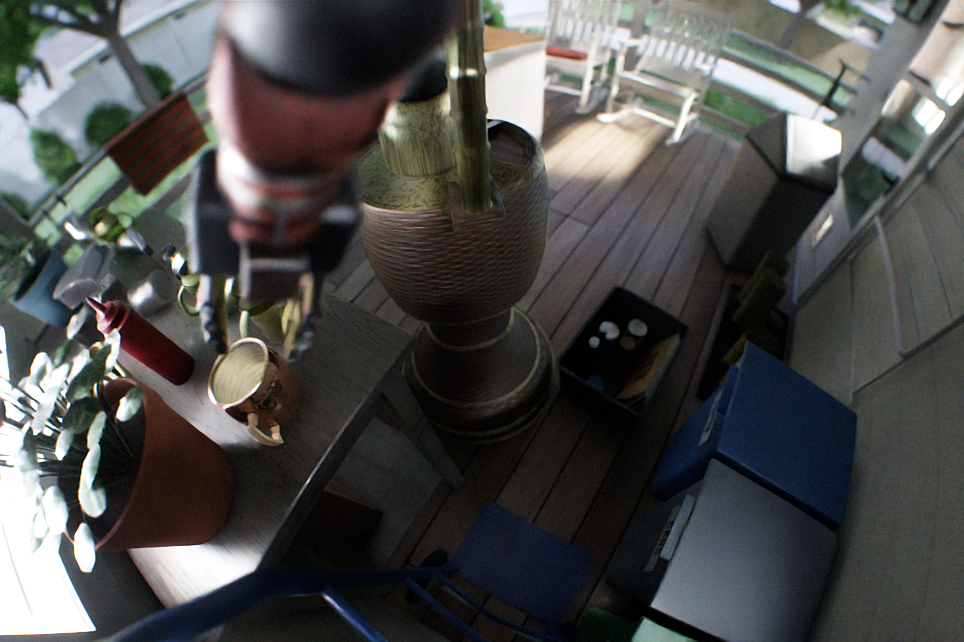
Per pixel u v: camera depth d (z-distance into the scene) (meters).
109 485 0.246
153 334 0.356
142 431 0.270
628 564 0.971
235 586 0.188
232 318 0.482
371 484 1.013
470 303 0.733
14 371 0.336
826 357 1.150
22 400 0.141
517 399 1.174
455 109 0.340
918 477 0.526
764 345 1.467
